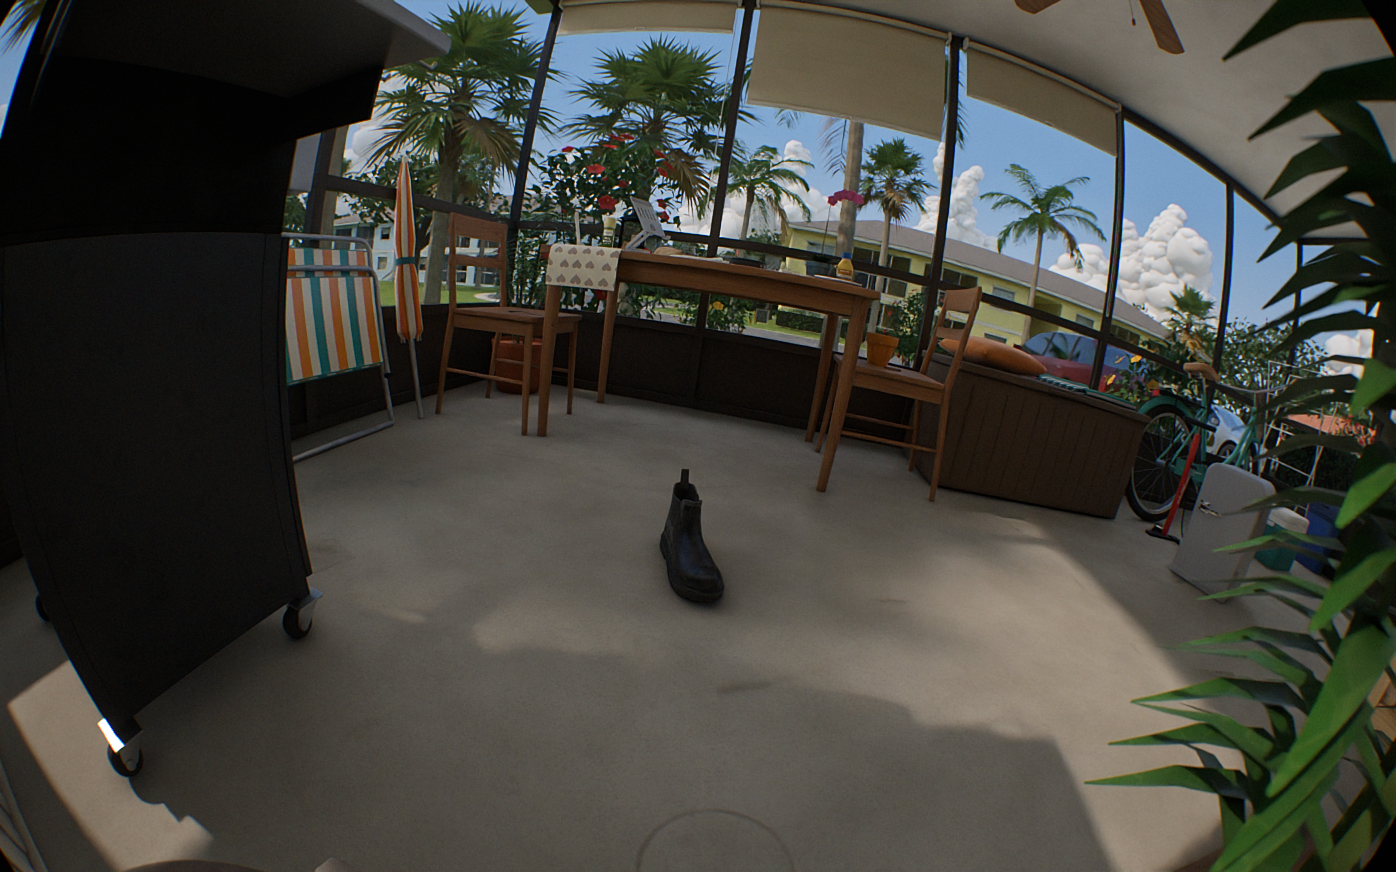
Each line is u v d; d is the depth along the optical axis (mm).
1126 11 955
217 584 433
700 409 2679
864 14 1874
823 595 1054
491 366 2226
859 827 479
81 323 203
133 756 223
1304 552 76
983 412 1818
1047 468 1816
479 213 2202
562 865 394
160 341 319
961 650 872
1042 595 1106
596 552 1104
